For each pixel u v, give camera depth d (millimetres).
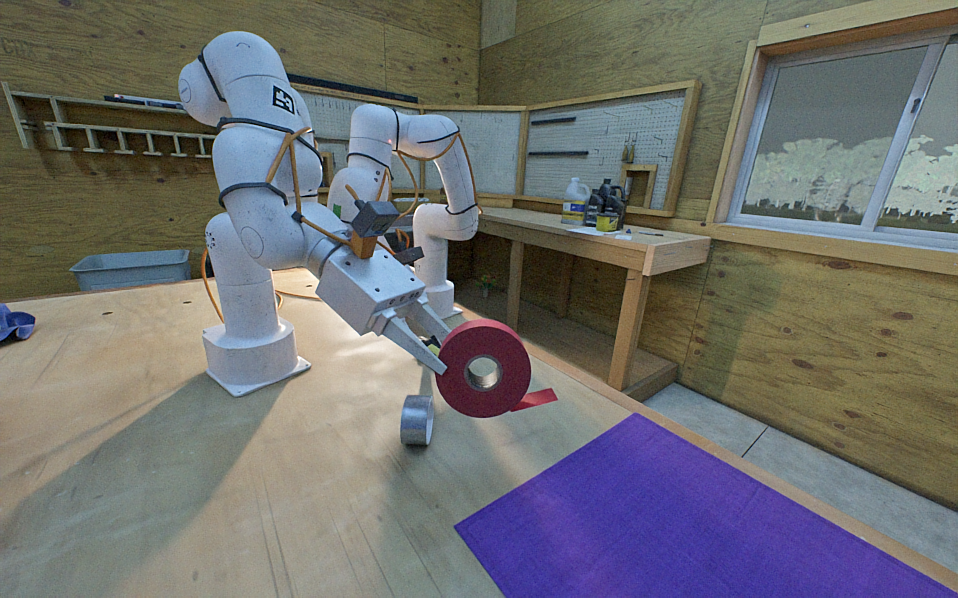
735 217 2181
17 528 361
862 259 1665
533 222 2409
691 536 386
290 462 457
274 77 450
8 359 652
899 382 1648
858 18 1558
